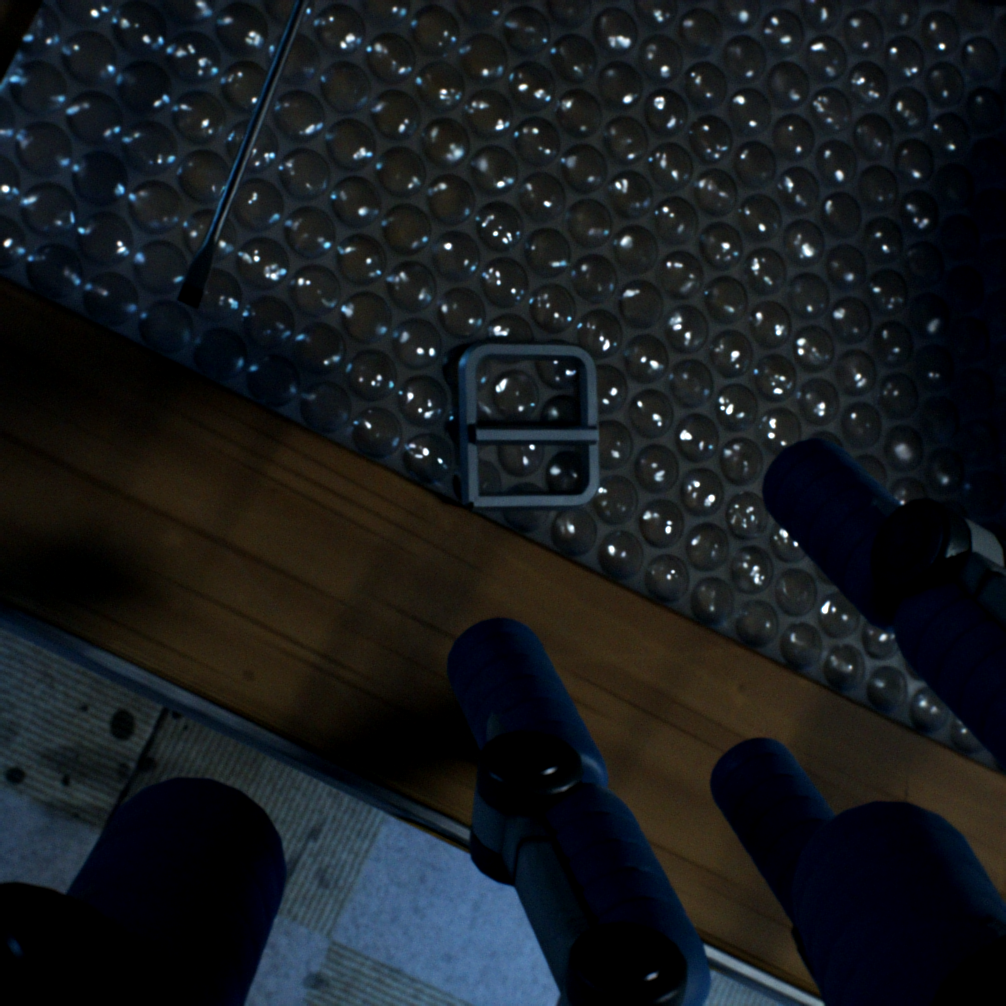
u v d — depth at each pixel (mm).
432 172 358
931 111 398
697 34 380
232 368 343
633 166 373
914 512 277
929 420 394
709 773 372
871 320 390
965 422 397
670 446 373
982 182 401
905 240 394
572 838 262
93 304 335
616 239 371
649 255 374
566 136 369
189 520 339
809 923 154
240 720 341
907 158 395
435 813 353
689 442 374
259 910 150
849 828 158
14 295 331
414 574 353
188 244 341
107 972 123
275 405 346
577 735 282
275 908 157
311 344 348
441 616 355
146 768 1127
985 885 148
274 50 349
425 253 357
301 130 350
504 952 1198
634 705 367
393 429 353
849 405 387
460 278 360
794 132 386
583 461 362
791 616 380
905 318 393
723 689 374
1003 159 404
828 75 390
